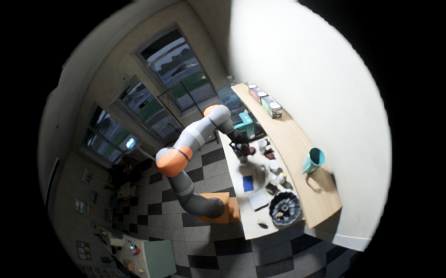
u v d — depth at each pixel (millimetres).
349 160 156
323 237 271
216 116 541
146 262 890
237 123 902
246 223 725
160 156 482
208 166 2242
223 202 1042
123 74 1028
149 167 3112
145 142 2602
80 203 1478
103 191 2796
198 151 2563
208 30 754
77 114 993
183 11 413
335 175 242
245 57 589
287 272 664
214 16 356
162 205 2194
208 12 335
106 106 1373
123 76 1060
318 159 297
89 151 2325
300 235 950
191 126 548
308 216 256
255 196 777
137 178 3152
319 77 163
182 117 2226
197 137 538
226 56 976
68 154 1359
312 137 365
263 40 274
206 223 1658
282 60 283
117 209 2927
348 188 160
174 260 1390
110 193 3120
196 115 2273
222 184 1930
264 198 739
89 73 500
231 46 644
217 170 2114
